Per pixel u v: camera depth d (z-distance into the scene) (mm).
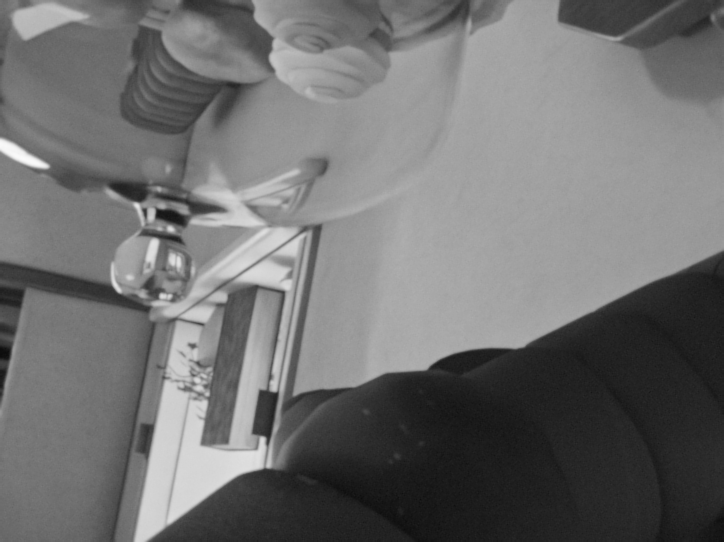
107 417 2594
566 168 882
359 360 1242
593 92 866
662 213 742
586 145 859
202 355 2123
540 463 76
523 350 85
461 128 1105
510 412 78
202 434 2005
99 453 2580
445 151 1132
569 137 888
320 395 123
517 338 900
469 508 74
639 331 84
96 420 2587
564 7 825
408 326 1126
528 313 891
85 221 2634
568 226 859
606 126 836
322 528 70
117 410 2601
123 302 2621
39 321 2584
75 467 2564
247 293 1957
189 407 2338
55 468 2554
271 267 1795
